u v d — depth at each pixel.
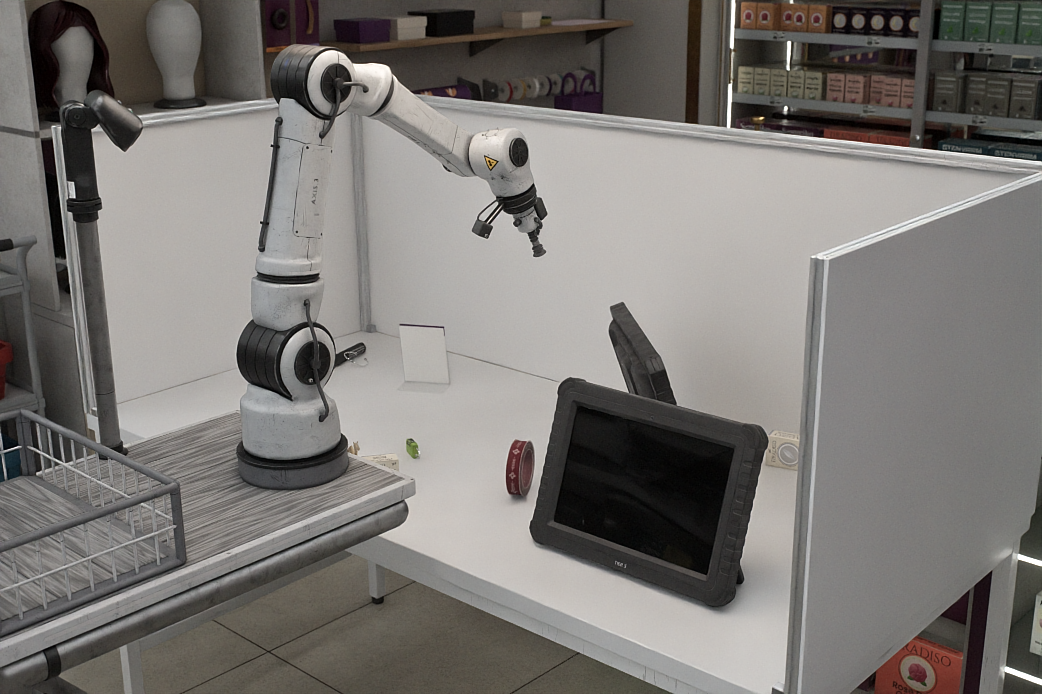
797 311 2.604
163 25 3.950
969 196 2.318
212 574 1.800
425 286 3.296
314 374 2.006
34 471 2.054
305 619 3.597
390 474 2.073
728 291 2.701
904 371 1.829
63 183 2.733
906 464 1.898
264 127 3.110
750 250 2.642
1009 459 2.220
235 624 3.574
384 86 2.037
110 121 1.975
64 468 1.980
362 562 3.914
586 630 2.025
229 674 3.336
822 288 1.615
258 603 3.683
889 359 1.785
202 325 3.088
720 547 2.039
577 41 5.624
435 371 3.043
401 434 2.765
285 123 1.953
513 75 5.379
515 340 3.134
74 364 3.766
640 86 5.680
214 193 3.040
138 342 2.965
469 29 4.879
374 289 3.427
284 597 3.715
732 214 2.650
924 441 1.931
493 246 3.109
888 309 1.751
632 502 2.154
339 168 3.308
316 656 3.415
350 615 3.615
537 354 3.097
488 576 2.163
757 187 2.598
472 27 4.889
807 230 2.547
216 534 1.874
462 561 2.214
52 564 1.764
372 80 2.025
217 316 3.115
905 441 1.879
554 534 2.235
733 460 2.039
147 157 2.889
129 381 2.968
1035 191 2.068
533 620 2.114
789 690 1.796
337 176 3.308
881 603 1.929
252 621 3.588
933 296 1.853
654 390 2.356
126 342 2.942
